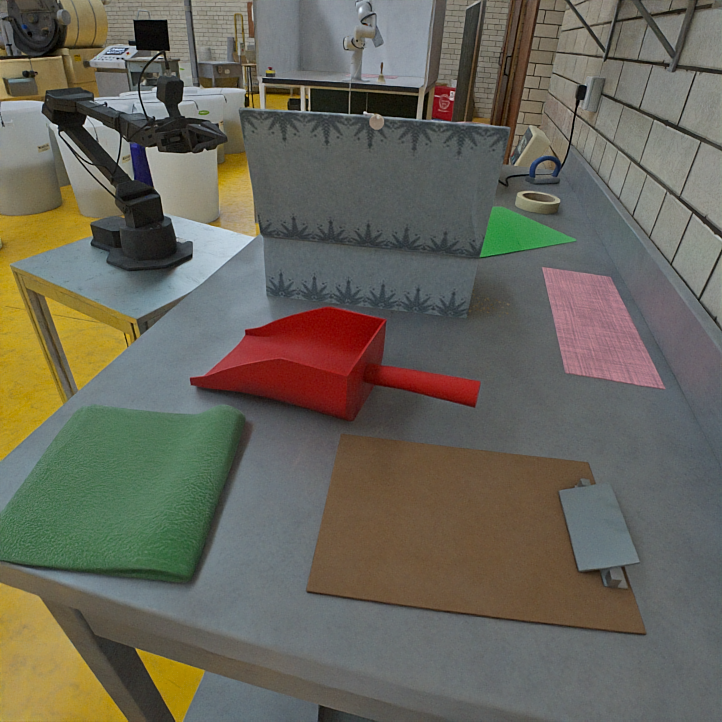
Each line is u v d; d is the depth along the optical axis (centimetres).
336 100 573.0
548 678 30.0
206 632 32.1
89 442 44.4
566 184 138.2
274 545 37.4
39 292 111.2
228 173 480.0
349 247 65.4
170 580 34.3
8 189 346.4
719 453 46.6
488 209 57.1
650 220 81.5
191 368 56.1
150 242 112.5
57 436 45.4
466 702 29.1
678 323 59.9
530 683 29.7
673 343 60.4
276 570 35.7
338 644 31.4
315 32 495.2
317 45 502.2
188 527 36.6
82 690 103.5
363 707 42.1
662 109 82.6
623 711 28.4
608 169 111.0
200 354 58.5
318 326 56.2
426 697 29.9
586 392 55.5
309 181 58.2
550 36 342.3
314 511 40.3
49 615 116.9
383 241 63.3
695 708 28.5
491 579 35.4
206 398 51.7
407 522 39.4
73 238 323.6
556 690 29.4
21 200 353.6
